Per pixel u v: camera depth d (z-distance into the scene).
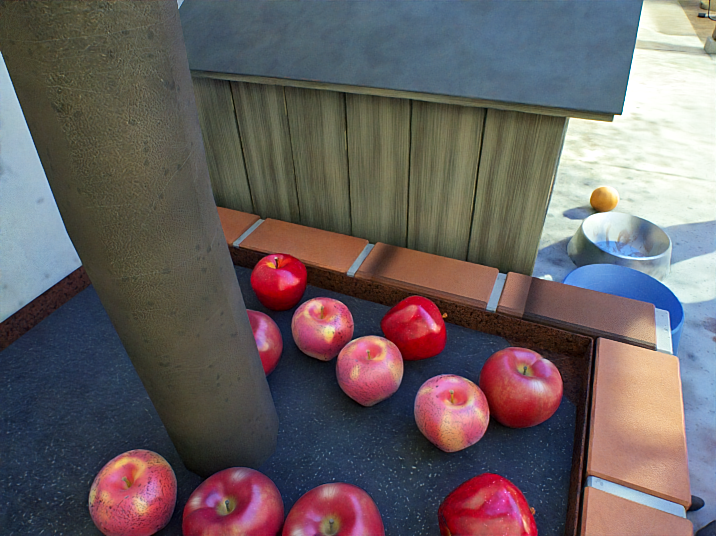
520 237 0.670
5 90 0.578
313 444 0.514
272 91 0.700
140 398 0.570
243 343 0.409
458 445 0.465
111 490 0.409
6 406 0.565
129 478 0.425
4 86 0.575
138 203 0.285
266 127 0.742
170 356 0.364
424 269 0.687
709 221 1.119
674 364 0.534
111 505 0.397
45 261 0.679
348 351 0.527
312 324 0.564
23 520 0.455
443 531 0.411
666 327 0.585
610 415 0.485
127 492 0.405
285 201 0.815
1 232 0.613
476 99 0.542
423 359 0.582
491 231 0.684
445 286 0.656
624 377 0.522
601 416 0.484
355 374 0.507
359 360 0.515
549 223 1.134
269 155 0.772
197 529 0.380
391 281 0.668
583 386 0.543
